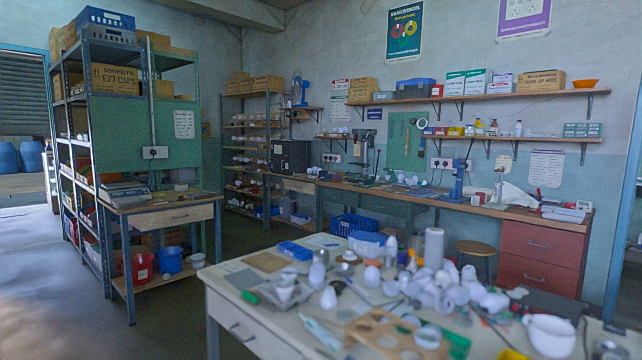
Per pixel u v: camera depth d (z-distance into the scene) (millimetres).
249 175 5220
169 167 2672
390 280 1207
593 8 2133
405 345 745
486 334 892
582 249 1824
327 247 1537
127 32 2389
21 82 5014
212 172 4915
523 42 2425
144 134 2505
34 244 3564
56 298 2454
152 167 2576
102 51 2560
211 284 1182
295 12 4108
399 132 3219
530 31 2387
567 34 2240
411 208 2560
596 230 2233
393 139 3275
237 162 5210
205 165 4820
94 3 3632
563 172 2331
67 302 2402
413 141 3122
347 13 3539
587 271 2290
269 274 1238
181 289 2628
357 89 3293
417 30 2996
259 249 3541
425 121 3017
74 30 2517
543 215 1923
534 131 2431
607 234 2195
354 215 3471
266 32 4557
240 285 1146
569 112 2274
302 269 1284
